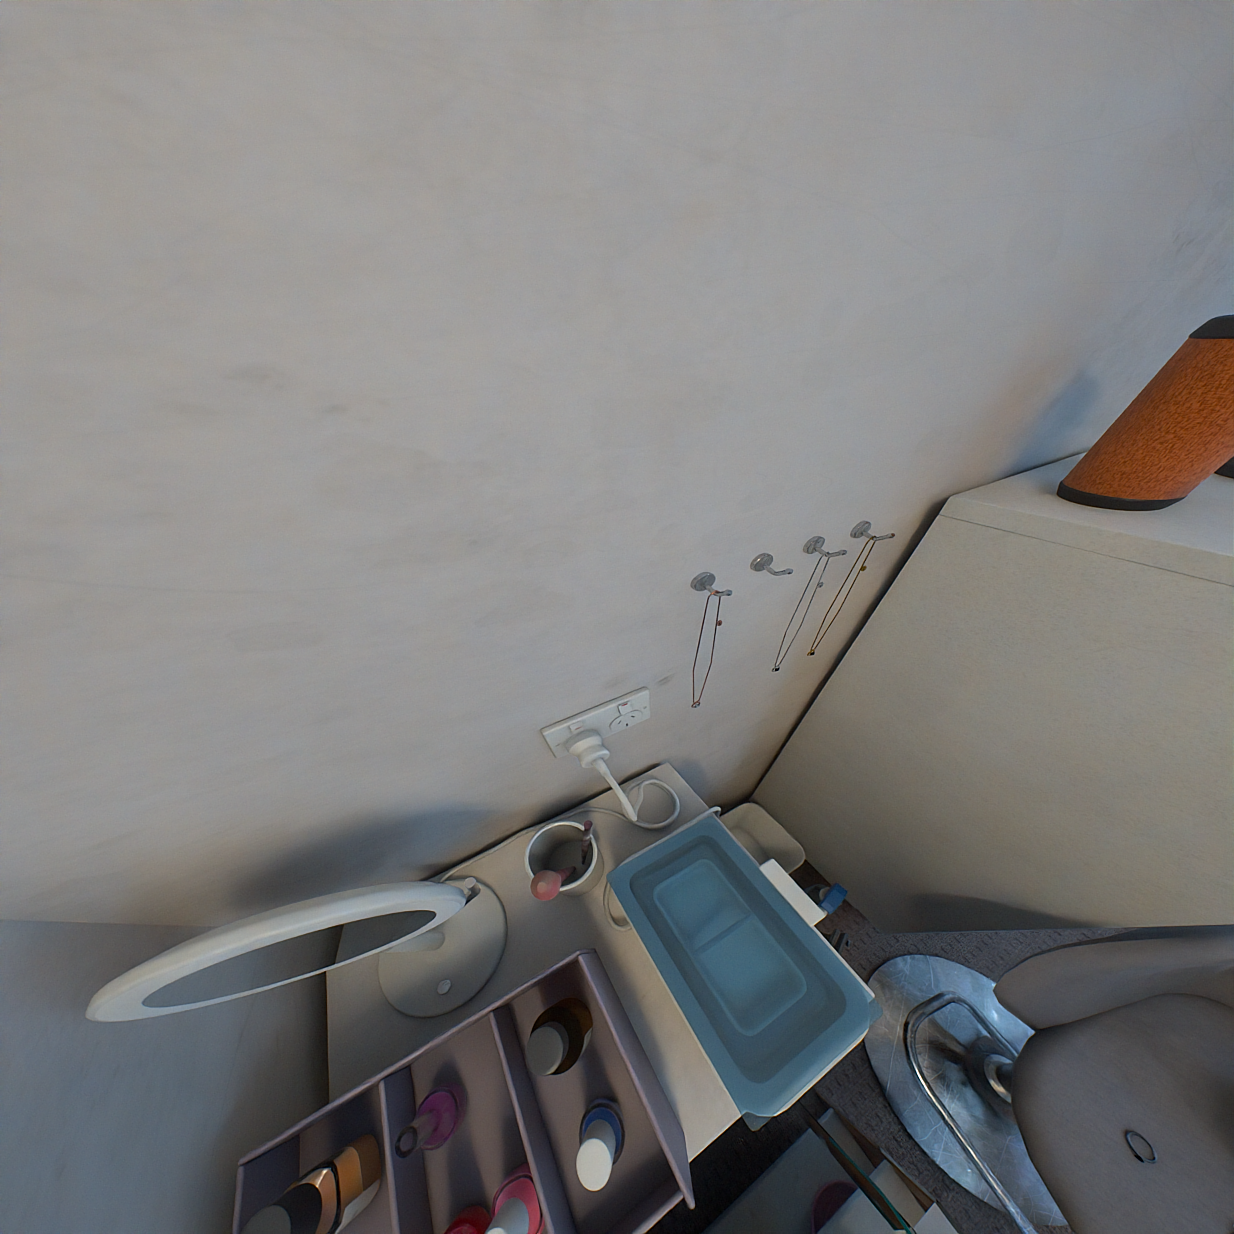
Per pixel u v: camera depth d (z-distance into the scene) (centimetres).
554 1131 28.3
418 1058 31.1
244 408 13.2
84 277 10.2
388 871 43.2
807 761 83.7
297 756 25.2
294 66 9.5
